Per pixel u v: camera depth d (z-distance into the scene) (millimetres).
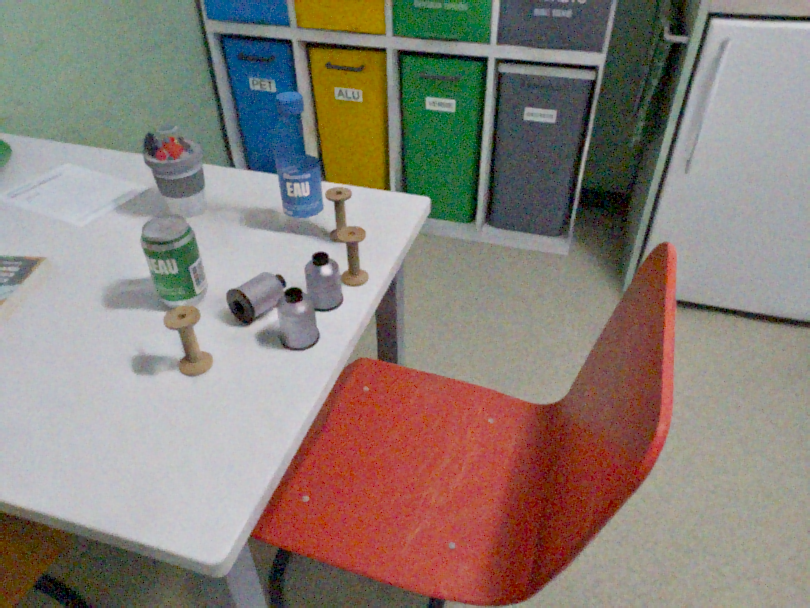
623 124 2272
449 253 2251
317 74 2137
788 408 1664
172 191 978
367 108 2159
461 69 1976
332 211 1035
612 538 1373
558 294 2056
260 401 704
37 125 1610
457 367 1792
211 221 1012
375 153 2260
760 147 1616
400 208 1041
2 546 886
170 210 1017
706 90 1573
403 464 985
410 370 1149
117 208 1047
